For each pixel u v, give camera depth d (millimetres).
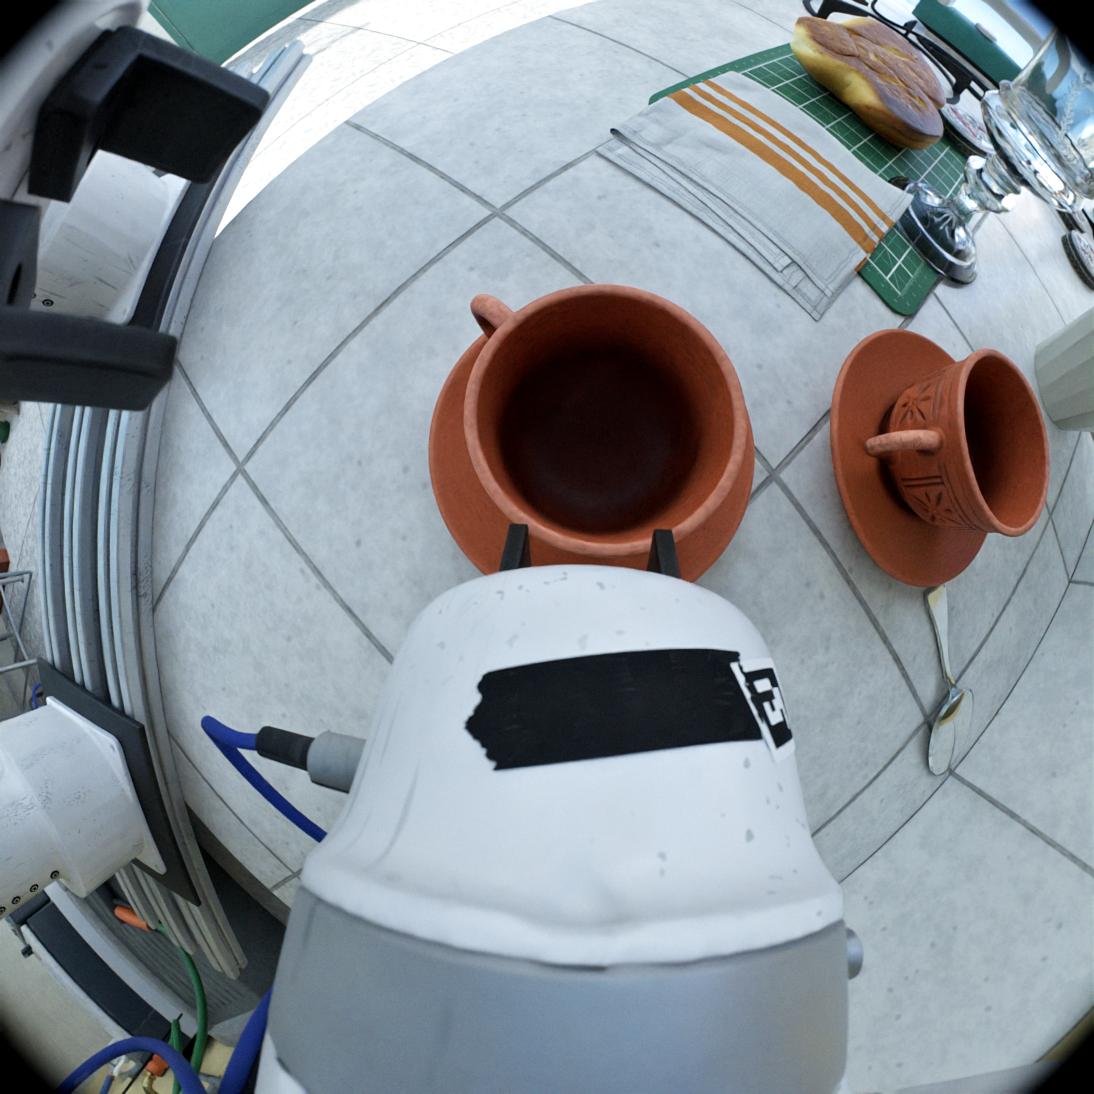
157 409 190
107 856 136
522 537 95
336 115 931
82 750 158
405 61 901
